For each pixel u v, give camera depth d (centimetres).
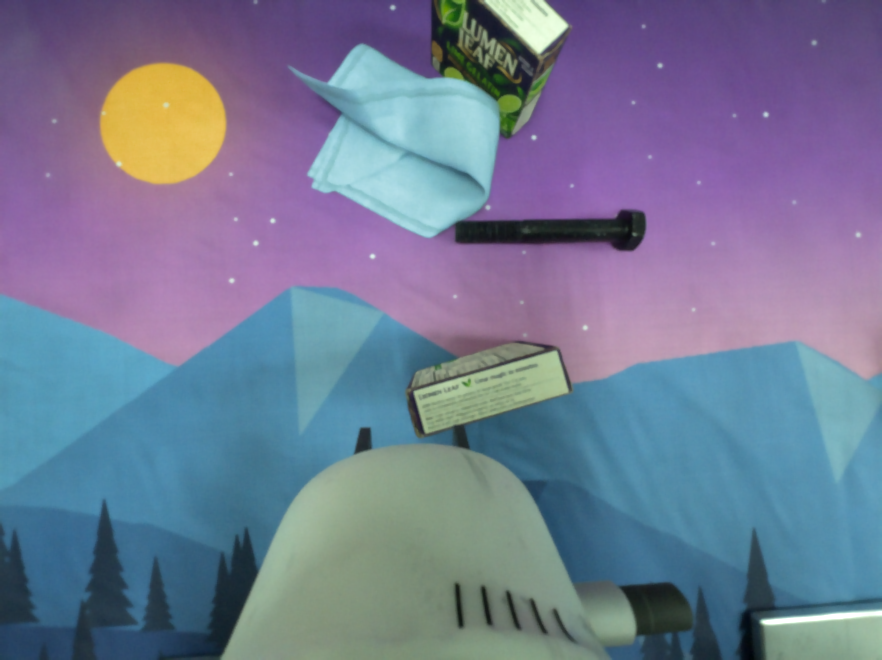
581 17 24.5
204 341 23.1
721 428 23.9
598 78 24.4
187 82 23.5
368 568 5.6
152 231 23.2
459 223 22.2
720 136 24.5
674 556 23.6
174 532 22.7
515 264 23.8
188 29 23.6
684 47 24.6
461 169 21.0
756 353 24.1
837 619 22.7
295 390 23.1
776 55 24.8
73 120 23.2
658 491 23.6
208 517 22.7
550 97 24.2
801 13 25.0
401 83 20.7
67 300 22.9
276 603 5.5
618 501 23.6
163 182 23.3
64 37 23.4
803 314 24.3
